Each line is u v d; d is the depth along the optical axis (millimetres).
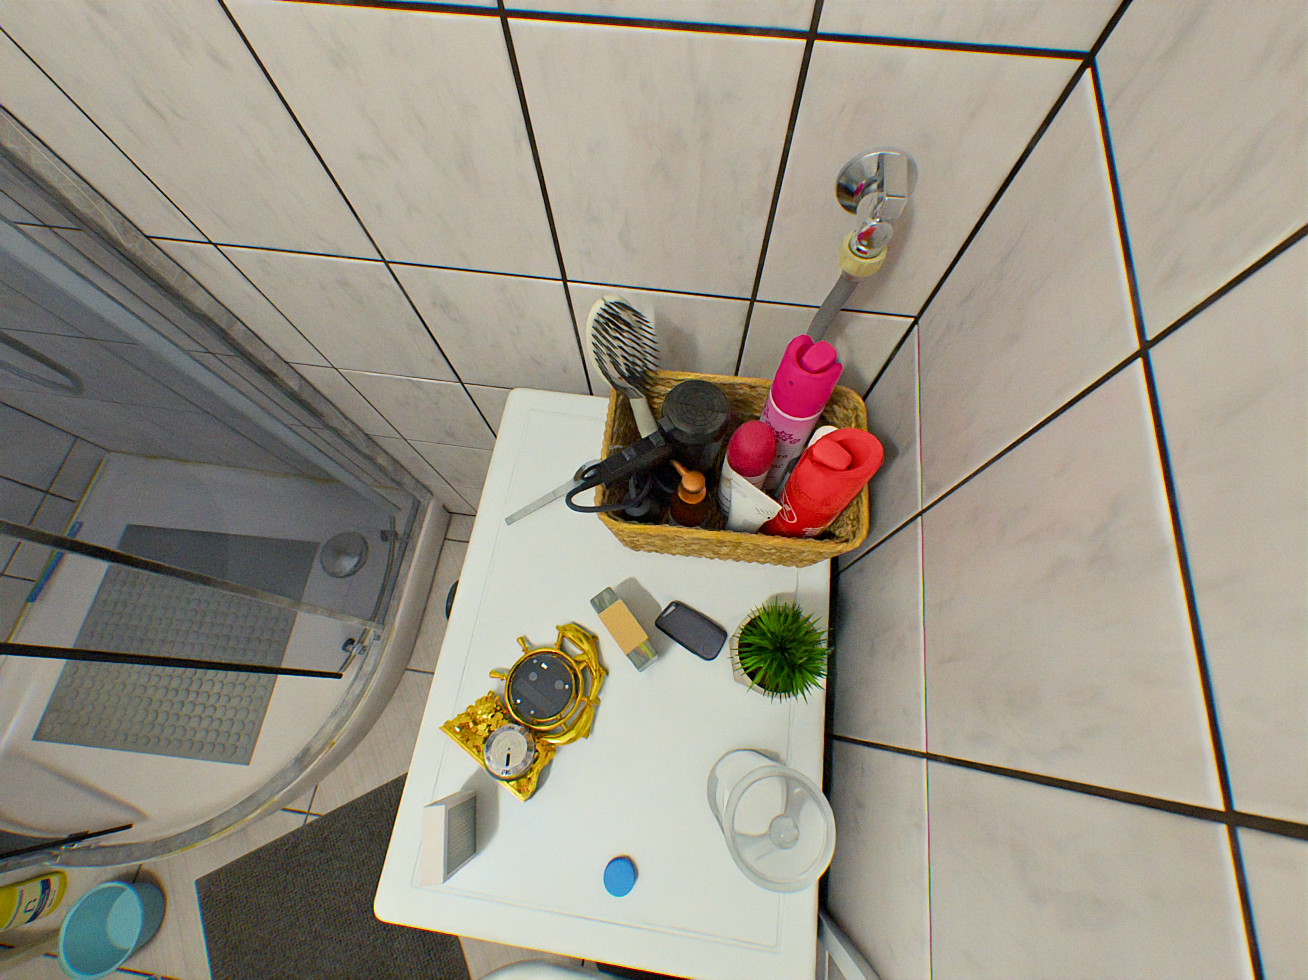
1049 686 313
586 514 685
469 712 576
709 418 522
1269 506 207
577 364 769
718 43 374
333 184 536
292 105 462
